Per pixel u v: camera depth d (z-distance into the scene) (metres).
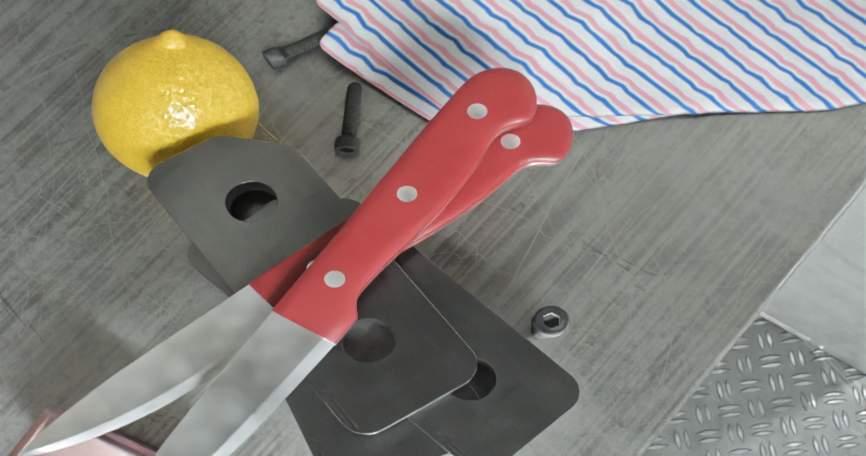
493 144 0.400
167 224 0.465
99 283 0.457
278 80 0.484
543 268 0.463
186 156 0.407
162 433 0.441
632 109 0.479
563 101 0.478
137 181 0.470
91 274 0.458
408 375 0.386
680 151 0.479
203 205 0.402
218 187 0.404
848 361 1.293
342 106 0.481
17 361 0.448
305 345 0.373
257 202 0.429
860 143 0.481
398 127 0.479
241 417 0.366
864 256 0.994
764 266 0.465
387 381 0.386
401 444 0.405
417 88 0.473
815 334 1.271
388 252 0.379
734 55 0.487
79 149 0.473
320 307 0.372
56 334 0.451
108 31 0.489
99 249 0.461
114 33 0.488
